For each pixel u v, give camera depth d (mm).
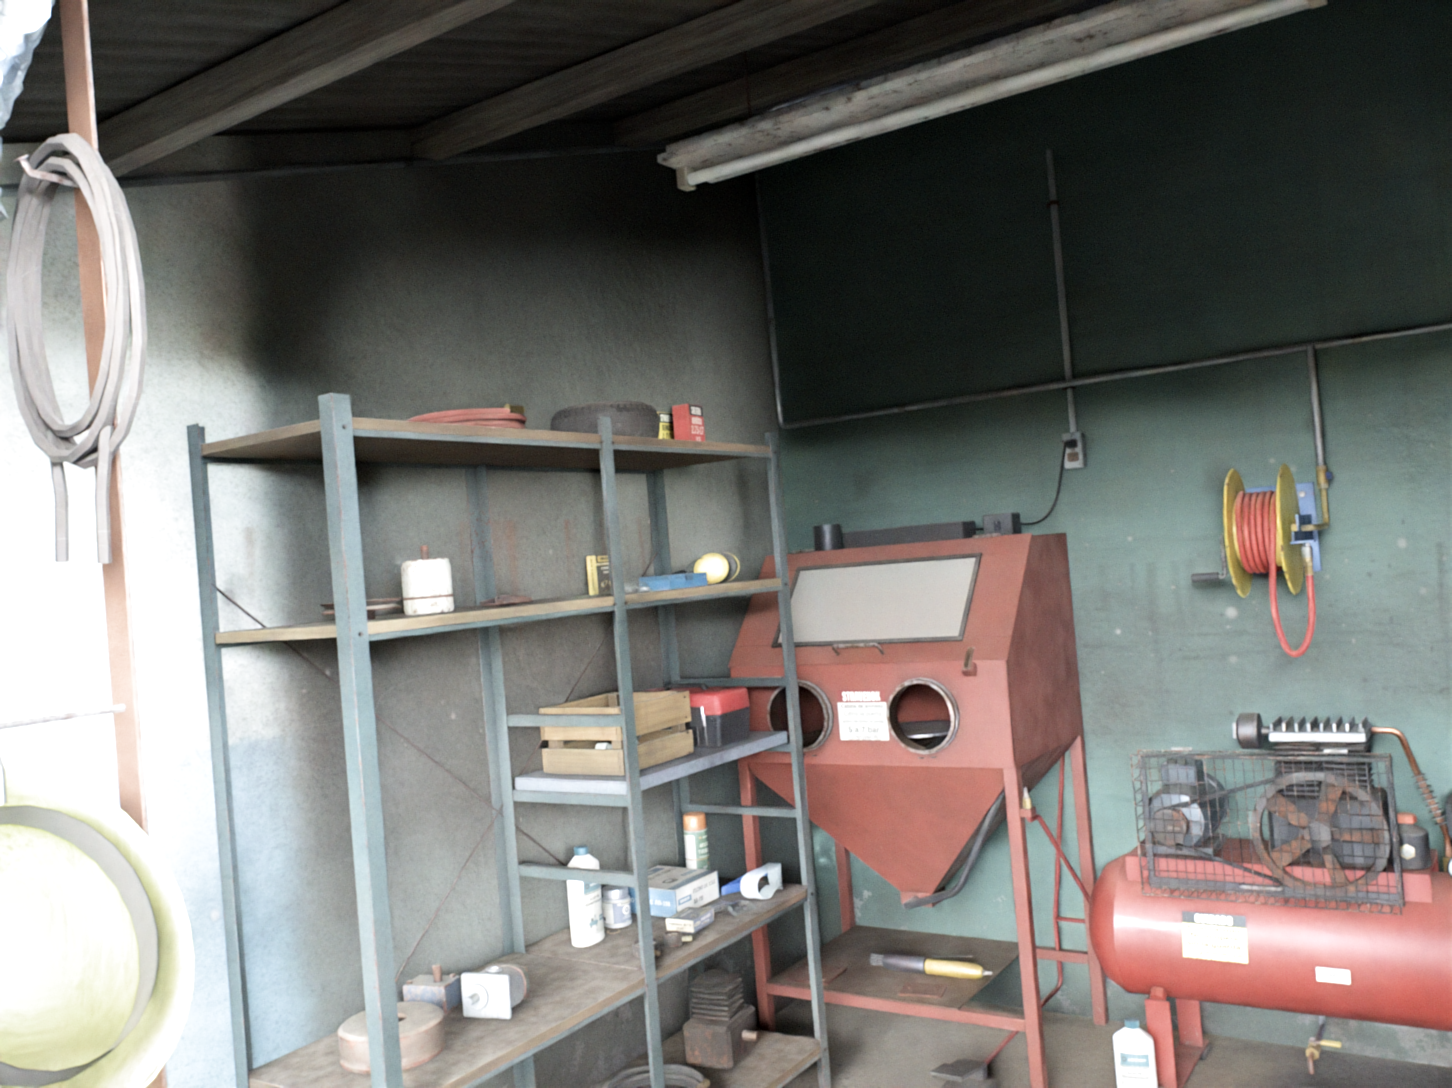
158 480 2287
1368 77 3185
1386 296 3178
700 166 2601
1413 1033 3198
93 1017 885
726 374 3959
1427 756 3160
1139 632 3555
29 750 2055
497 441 2432
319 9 1769
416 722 2762
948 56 2223
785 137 2465
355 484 2124
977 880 3857
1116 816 3609
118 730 930
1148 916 3100
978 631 3262
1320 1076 3161
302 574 2538
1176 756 3017
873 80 2307
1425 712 3159
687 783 3538
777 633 3617
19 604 2060
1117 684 3595
